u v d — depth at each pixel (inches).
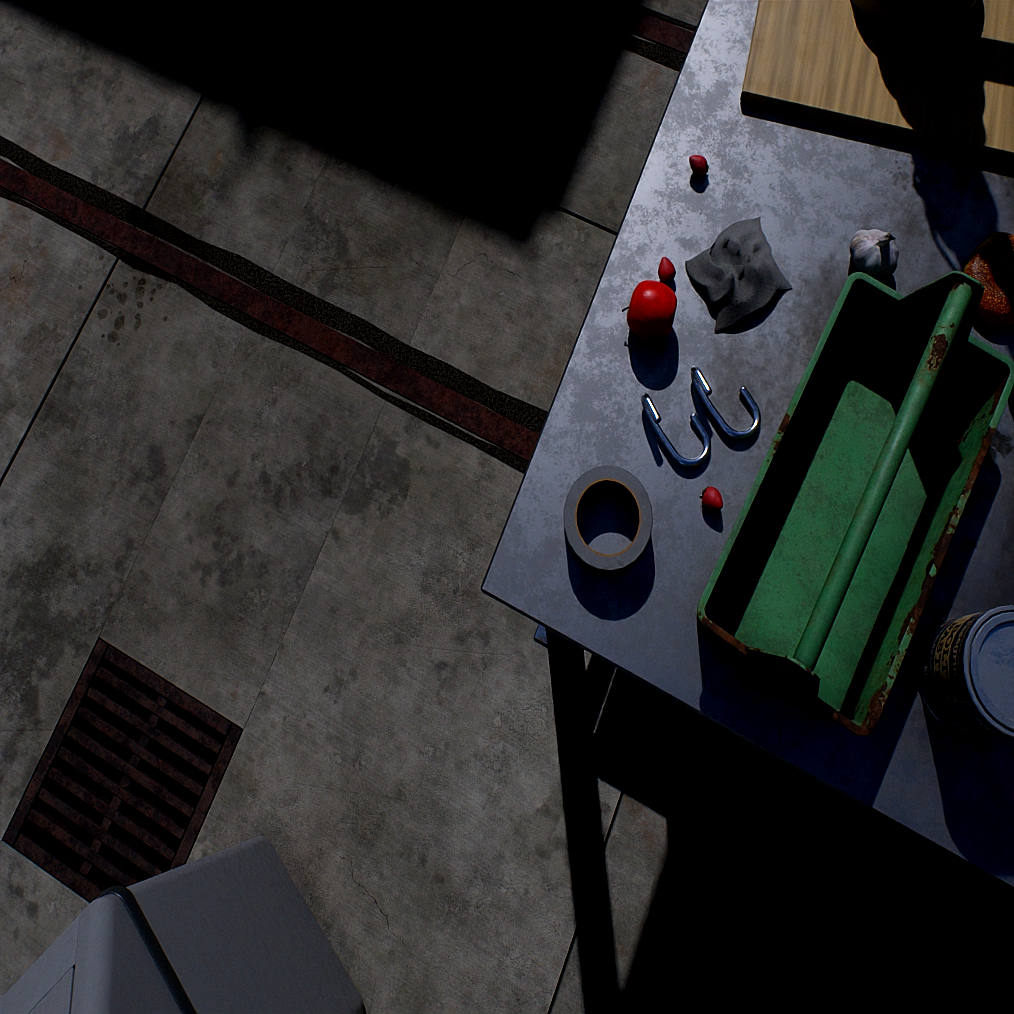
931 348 35.37
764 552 40.72
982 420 39.15
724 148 46.47
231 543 78.13
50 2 95.63
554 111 86.80
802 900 67.02
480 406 79.36
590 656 73.01
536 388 79.48
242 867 63.41
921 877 66.75
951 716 36.60
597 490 42.10
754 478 41.80
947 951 65.34
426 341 81.58
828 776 38.17
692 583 40.77
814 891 67.11
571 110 86.67
